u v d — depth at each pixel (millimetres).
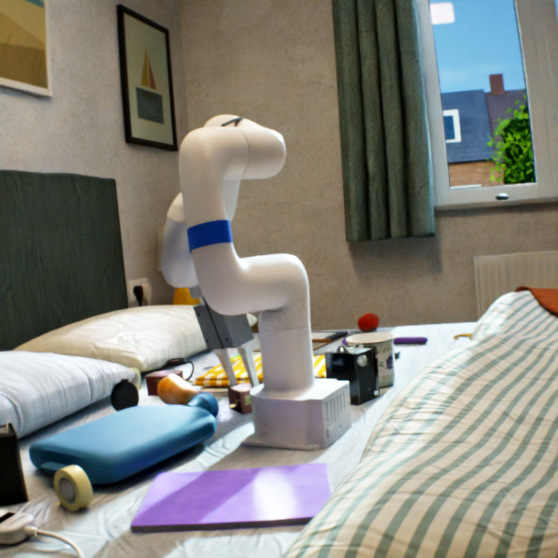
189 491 814
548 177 2763
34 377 1144
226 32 3025
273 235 3052
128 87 2531
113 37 2475
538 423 762
